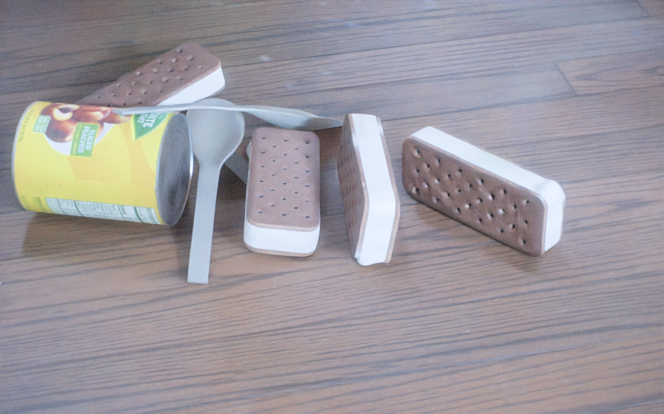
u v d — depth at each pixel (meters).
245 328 0.870
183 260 0.930
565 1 1.230
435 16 1.213
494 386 0.819
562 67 1.133
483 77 1.123
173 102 1.045
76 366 0.844
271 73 1.138
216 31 1.201
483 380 0.824
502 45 1.167
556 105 1.083
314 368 0.837
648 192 0.982
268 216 0.918
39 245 0.948
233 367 0.839
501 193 0.913
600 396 0.810
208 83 1.056
